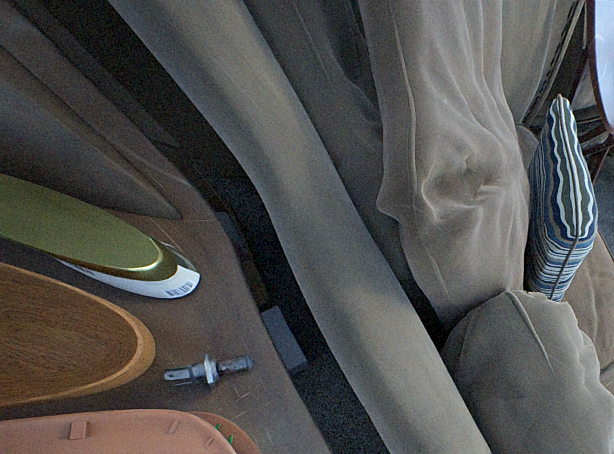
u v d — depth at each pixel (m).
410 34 0.326
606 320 0.935
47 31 0.689
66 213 0.277
